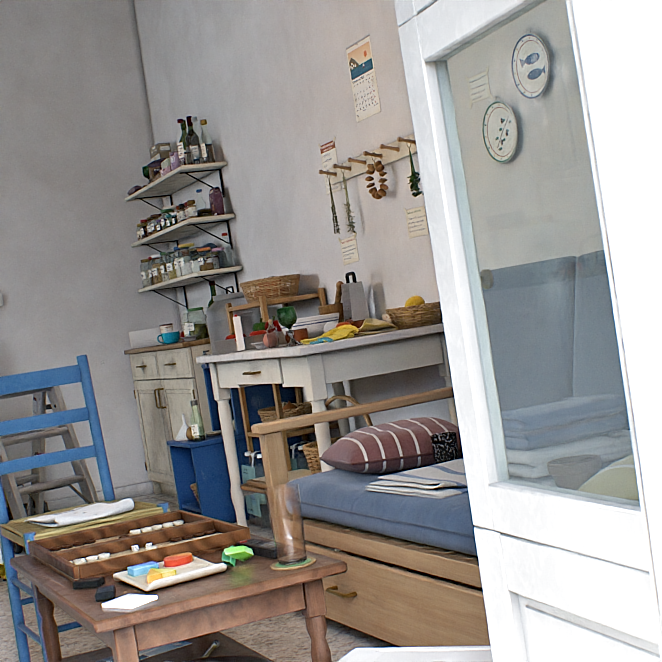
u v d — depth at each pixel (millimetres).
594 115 1005
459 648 2254
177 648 2836
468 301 1721
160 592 2262
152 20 6933
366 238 4860
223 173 6222
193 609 2170
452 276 1727
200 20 6224
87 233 7012
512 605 1706
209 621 2225
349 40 4753
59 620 4037
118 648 2145
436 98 1720
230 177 6139
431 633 2806
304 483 3557
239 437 5590
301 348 3971
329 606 3344
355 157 4848
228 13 5862
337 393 5130
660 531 994
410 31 1739
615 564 1414
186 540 2752
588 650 1528
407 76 1773
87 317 6983
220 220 6192
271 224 5735
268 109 5578
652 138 974
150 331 6899
